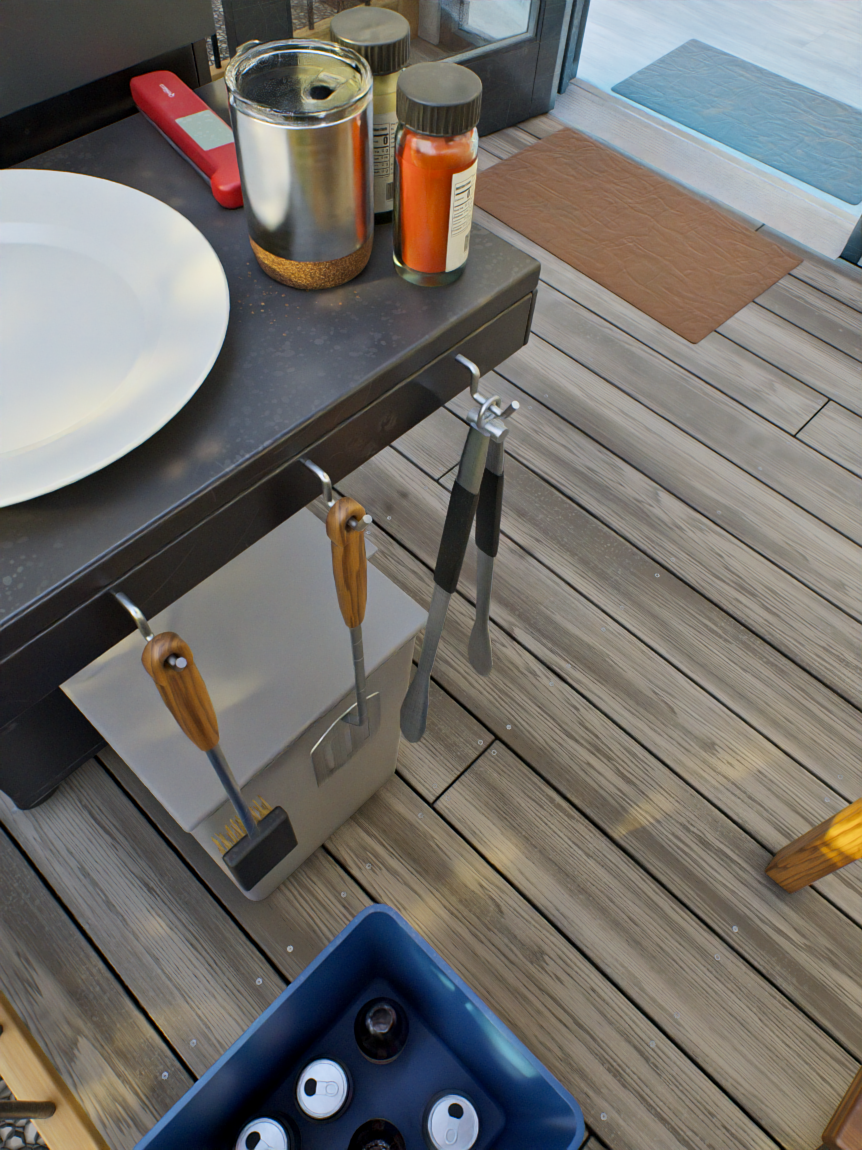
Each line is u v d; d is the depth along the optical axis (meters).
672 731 1.269
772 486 1.547
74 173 0.528
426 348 0.462
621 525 1.480
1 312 0.446
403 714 0.806
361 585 0.503
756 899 1.139
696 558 1.448
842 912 1.142
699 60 2.417
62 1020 1.024
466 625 1.355
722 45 2.483
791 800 1.218
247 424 0.418
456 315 0.470
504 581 1.405
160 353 0.423
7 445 0.395
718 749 1.256
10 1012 0.929
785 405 1.664
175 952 1.071
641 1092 1.009
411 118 0.404
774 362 1.732
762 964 1.094
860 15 2.633
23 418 0.405
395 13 0.442
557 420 1.614
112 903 1.100
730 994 1.072
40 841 1.139
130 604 0.390
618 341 1.746
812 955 1.103
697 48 2.456
